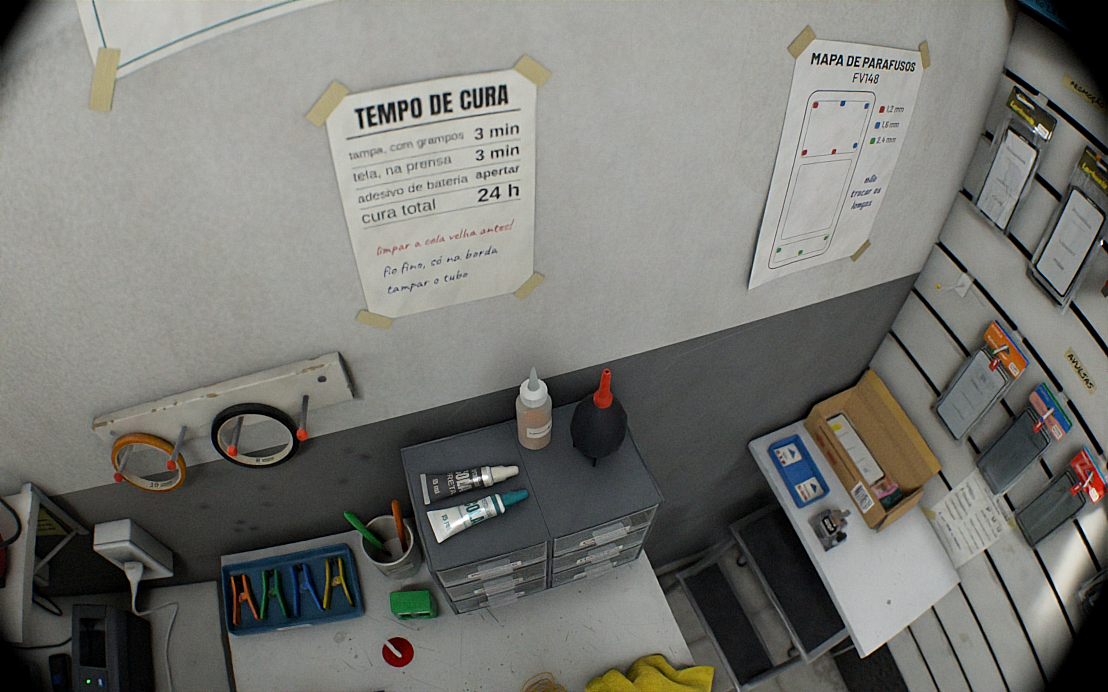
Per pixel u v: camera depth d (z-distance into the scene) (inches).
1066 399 19.30
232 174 13.01
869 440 36.41
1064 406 19.38
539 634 24.65
